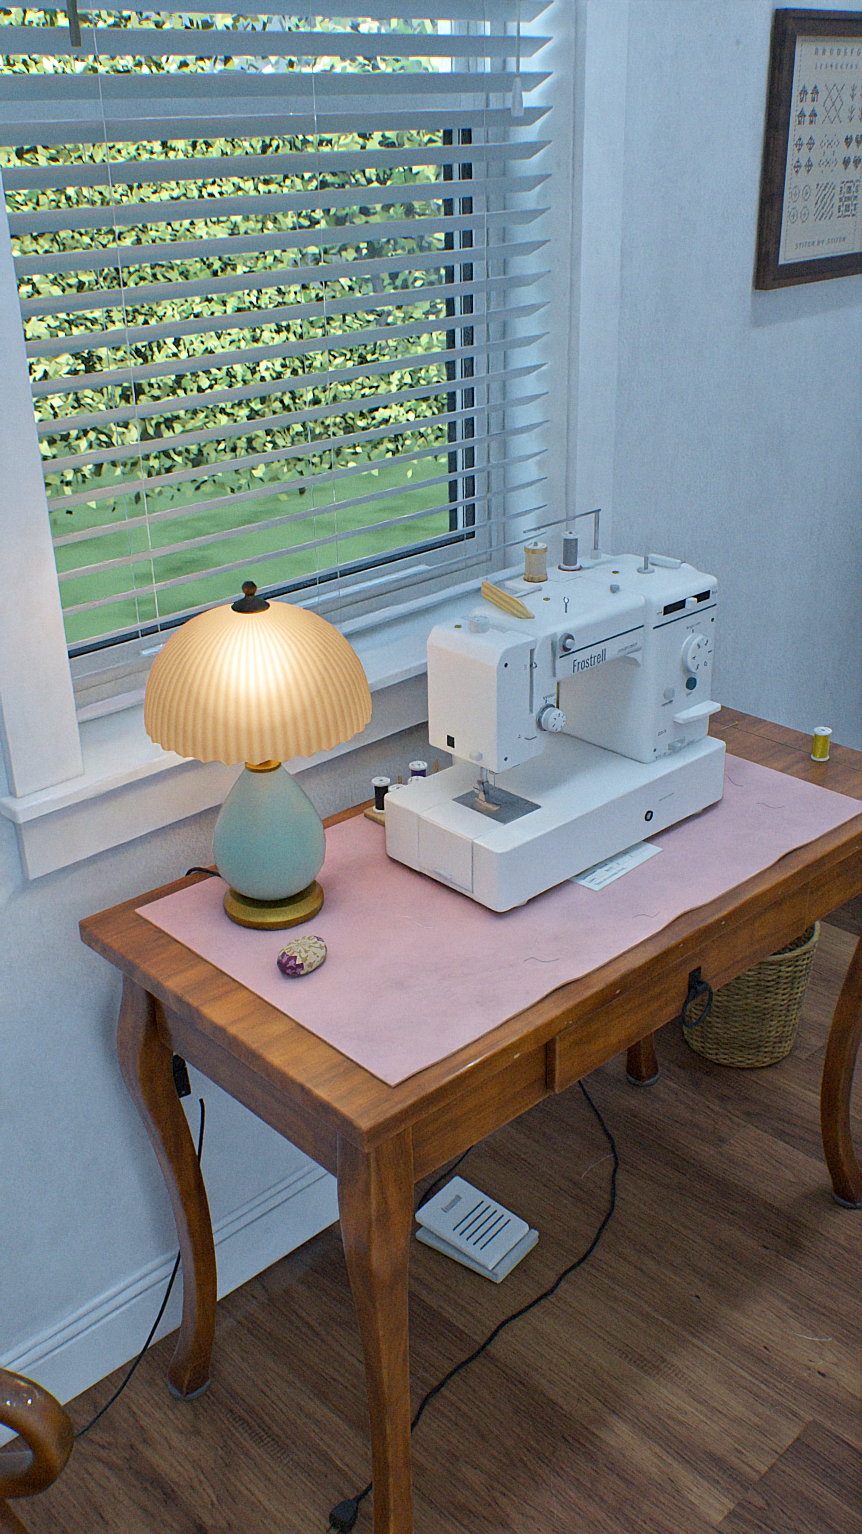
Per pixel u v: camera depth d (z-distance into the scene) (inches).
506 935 64.23
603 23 75.43
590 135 77.20
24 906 66.75
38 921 67.57
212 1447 74.81
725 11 83.12
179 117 61.63
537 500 87.35
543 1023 58.41
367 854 71.38
